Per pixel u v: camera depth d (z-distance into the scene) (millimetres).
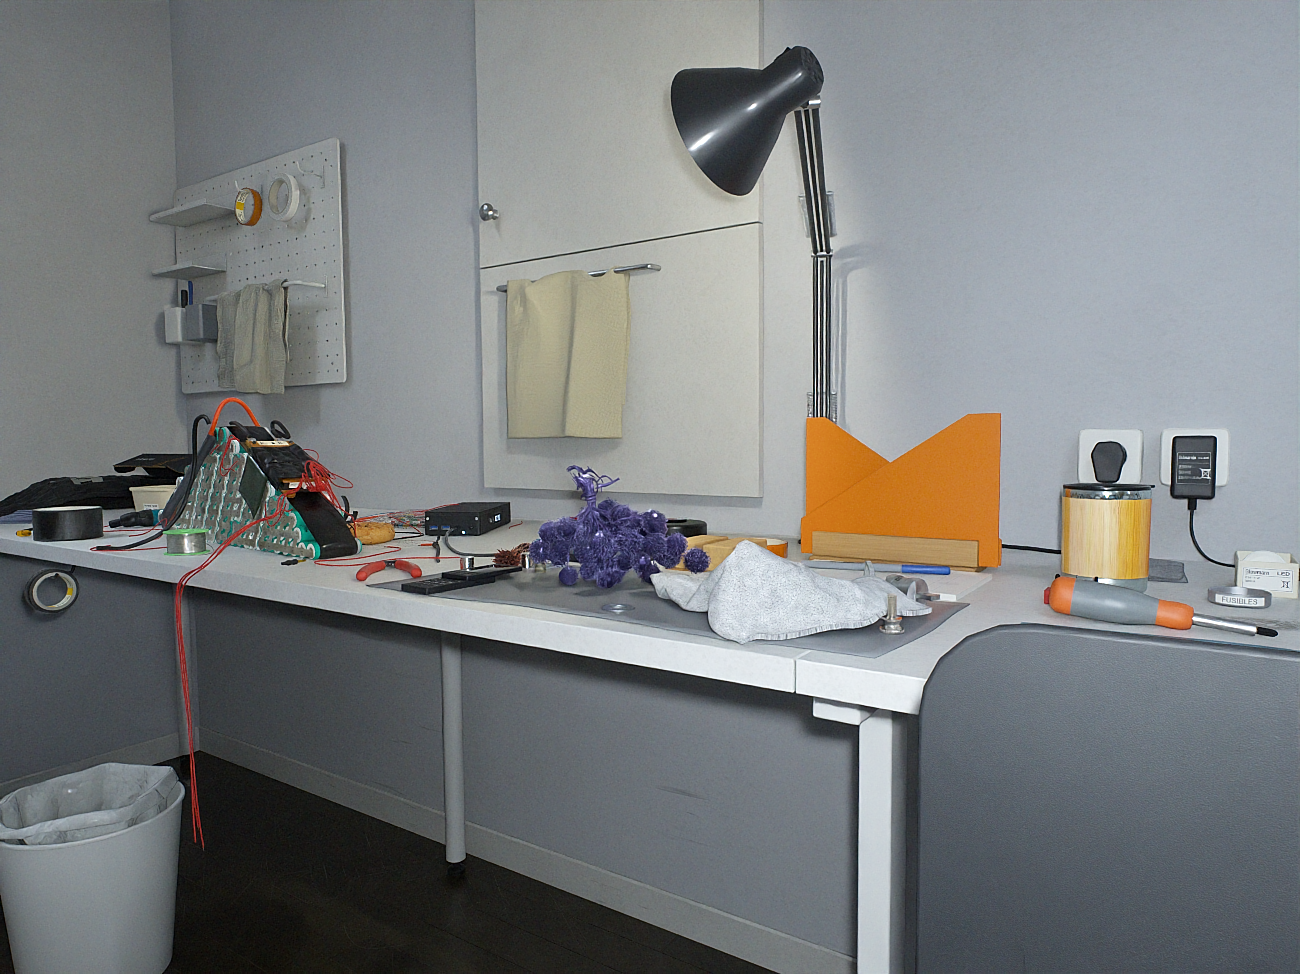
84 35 2141
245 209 2125
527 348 1561
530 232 1594
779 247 1333
